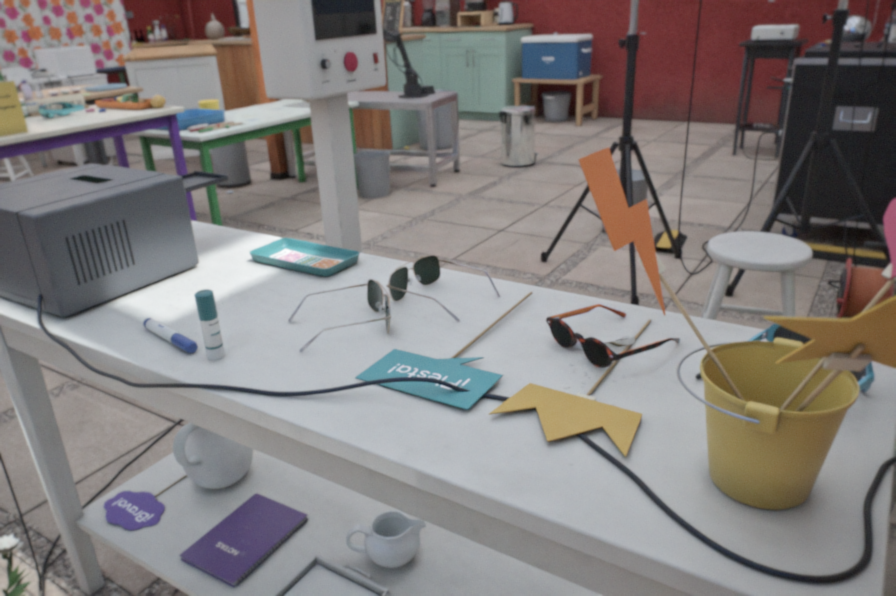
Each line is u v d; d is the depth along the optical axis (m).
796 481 0.611
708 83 6.358
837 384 0.633
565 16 6.847
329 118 2.133
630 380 0.855
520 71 7.048
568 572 0.704
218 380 0.900
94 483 1.906
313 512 1.460
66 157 5.906
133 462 1.987
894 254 0.640
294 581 1.258
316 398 0.848
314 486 1.538
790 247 2.086
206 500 1.510
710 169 4.844
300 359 0.943
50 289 1.077
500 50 6.733
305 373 0.907
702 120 6.502
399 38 4.514
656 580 0.594
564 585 1.251
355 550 1.318
